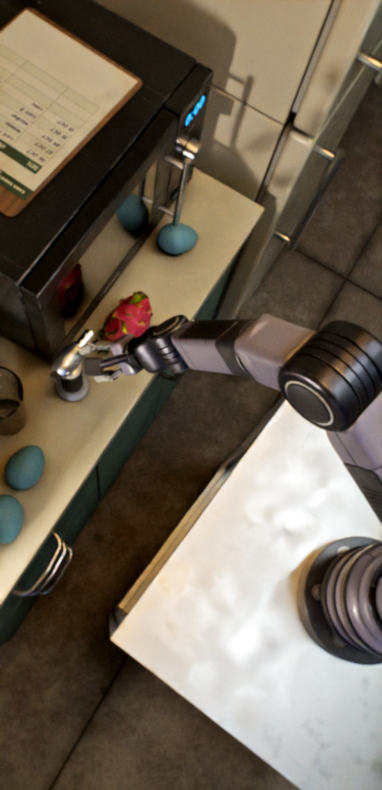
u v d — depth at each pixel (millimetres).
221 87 1126
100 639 1838
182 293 1192
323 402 546
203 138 1263
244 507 1081
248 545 1063
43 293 854
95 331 1147
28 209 878
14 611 1412
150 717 1793
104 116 936
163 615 1013
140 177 954
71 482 1061
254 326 626
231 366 673
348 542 1039
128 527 1943
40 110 925
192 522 1822
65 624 1838
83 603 1862
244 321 668
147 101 958
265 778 1784
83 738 1757
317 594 999
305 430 1136
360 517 1101
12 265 850
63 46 964
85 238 884
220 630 1017
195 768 1769
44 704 1770
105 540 1923
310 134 1110
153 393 1506
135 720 1786
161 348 793
